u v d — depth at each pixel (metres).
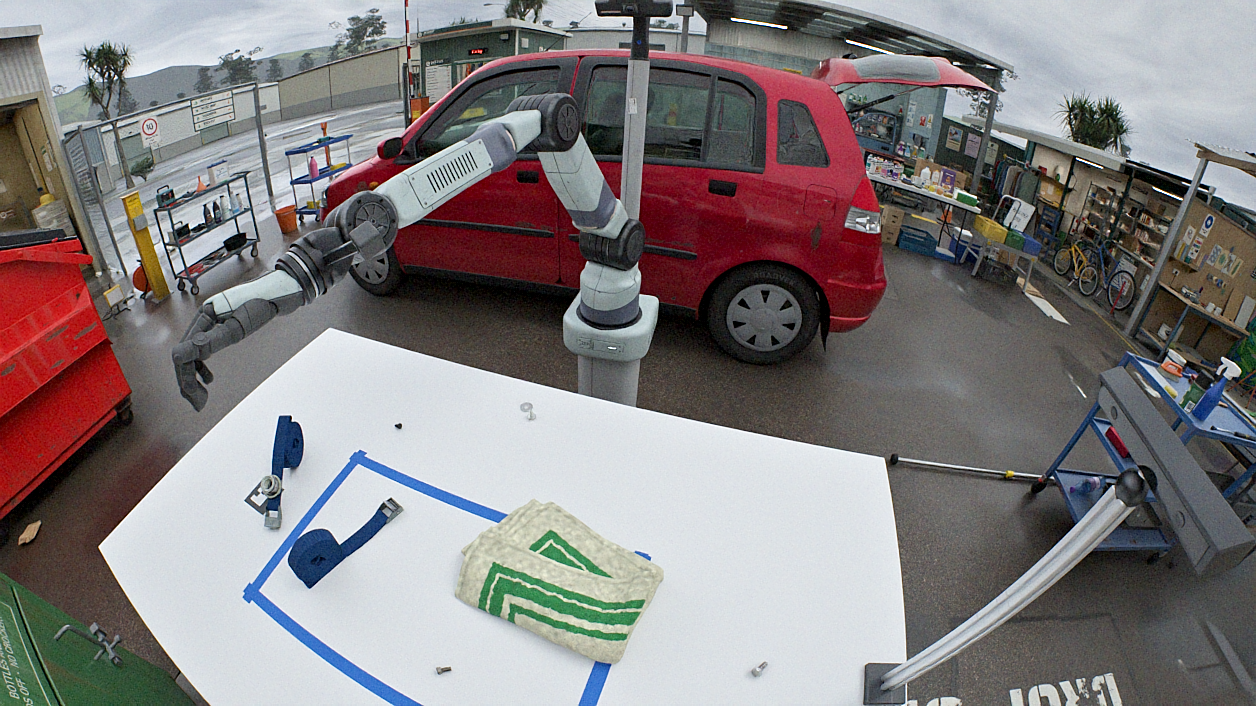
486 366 2.187
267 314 0.311
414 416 0.762
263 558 0.468
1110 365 2.606
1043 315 3.345
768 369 2.294
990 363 2.477
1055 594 1.043
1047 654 0.852
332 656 0.383
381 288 2.672
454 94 1.965
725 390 2.135
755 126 1.736
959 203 3.748
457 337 2.383
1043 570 0.215
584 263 2.199
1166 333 2.903
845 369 2.329
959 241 4.241
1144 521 1.044
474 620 0.469
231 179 2.797
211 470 0.570
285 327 2.374
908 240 4.541
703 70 1.740
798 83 1.691
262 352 2.137
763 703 0.391
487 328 2.473
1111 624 0.840
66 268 0.962
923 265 3.955
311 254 0.351
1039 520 1.369
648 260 2.099
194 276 2.646
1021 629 0.971
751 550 0.580
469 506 0.617
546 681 0.414
